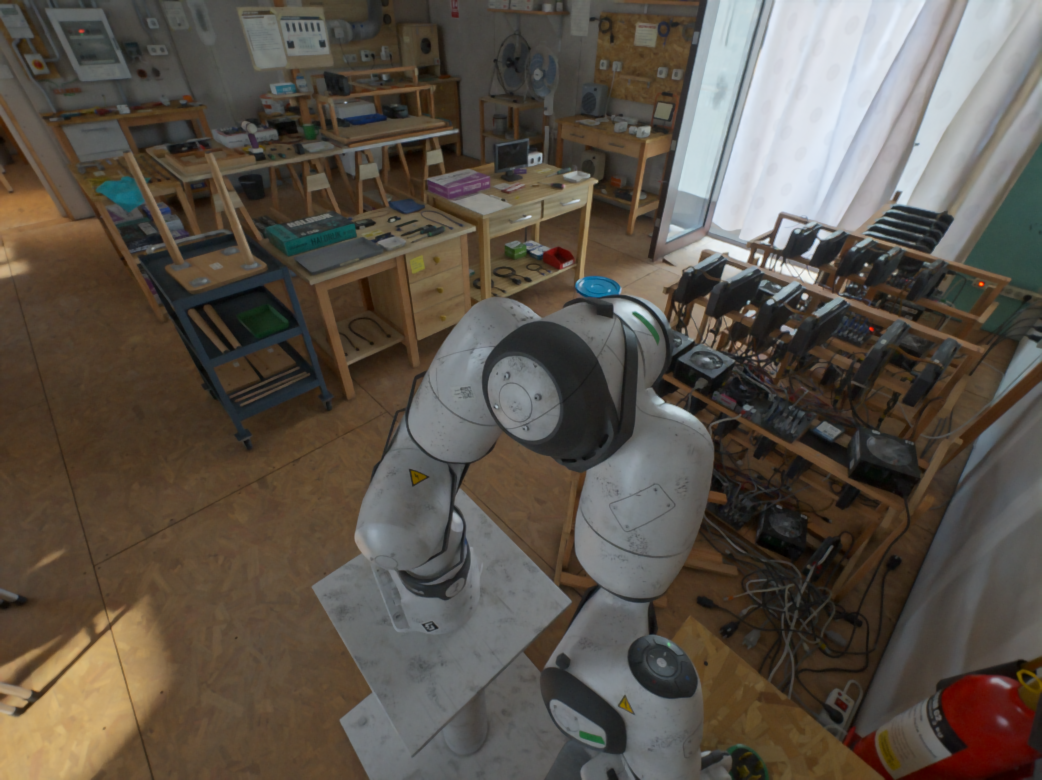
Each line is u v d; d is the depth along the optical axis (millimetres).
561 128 4270
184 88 4284
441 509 584
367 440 2278
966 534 1575
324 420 2377
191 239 2123
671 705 463
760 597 1719
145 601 1671
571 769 693
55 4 3537
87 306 3165
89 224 4218
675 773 491
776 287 2187
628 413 362
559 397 337
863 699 1482
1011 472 1558
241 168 2915
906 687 1237
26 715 1407
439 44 5605
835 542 1739
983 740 656
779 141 3244
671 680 476
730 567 1784
